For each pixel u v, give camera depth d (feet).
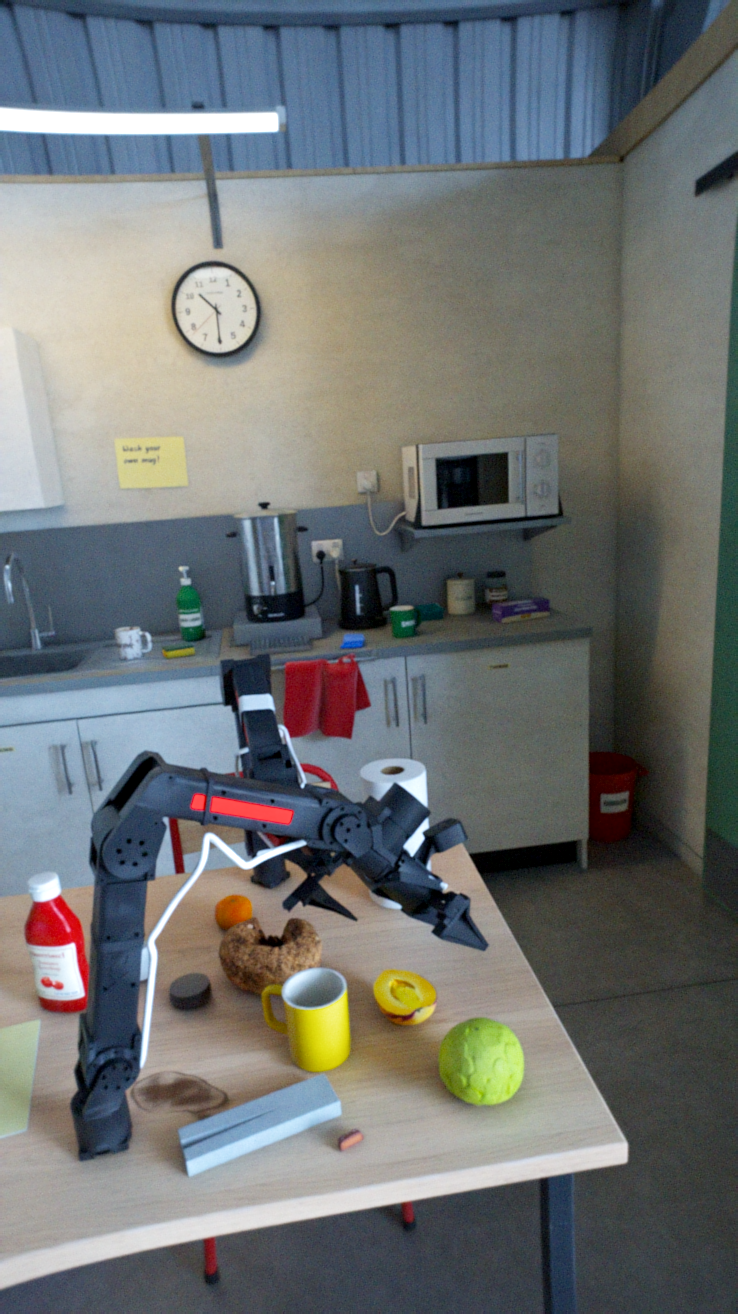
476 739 8.748
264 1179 2.805
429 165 8.856
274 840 3.864
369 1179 2.774
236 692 4.371
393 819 3.230
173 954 4.161
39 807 8.303
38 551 9.398
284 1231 5.242
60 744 8.013
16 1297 5.052
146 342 8.983
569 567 10.337
